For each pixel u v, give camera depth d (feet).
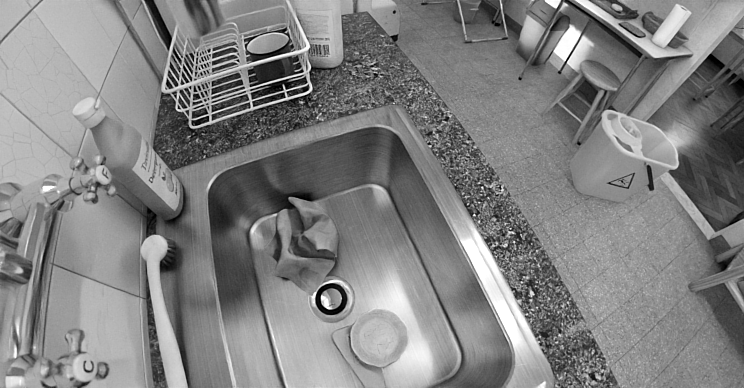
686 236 4.485
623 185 4.373
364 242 1.910
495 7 7.844
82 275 0.823
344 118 1.695
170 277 1.180
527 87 6.562
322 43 1.777
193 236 1.292
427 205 1.543
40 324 0.460
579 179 4.829
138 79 1.602
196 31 0.273
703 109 6.975
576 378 0.994
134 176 1.010
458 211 1.396
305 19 1.638
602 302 3.878
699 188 5.159
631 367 3.329
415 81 1.920
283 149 1.579
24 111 0.683
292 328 1.613
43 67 0.786
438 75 6.580
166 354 0.949
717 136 6.031
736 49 8.138
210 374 0.985
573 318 1.129
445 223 1.399
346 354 1.423
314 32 1.710
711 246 4.358
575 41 6.298
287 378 1.464
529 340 1.078
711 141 6.128
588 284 4.040
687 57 3.964
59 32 0.883
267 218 1.980
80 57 1.023
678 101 7.024
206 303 1.133
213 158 1.532
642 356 3.397
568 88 5.200
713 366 3.182
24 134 0.676
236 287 1.396
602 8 4.227
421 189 1.562
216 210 1.490
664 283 3.994
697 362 3.250
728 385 2.986
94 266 0.895
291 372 1.483
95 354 0.752
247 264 1.691
